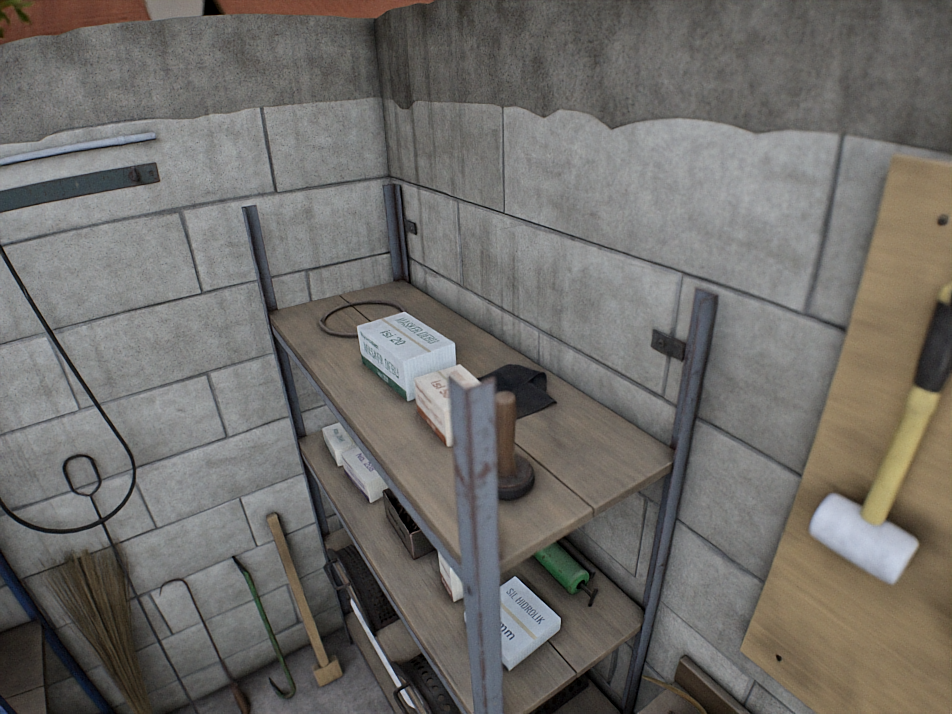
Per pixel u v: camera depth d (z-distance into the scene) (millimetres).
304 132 1307
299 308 1380
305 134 1310
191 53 1099
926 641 557
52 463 1225
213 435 1455
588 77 795
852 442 585
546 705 1250
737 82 611
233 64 1156
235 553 1631
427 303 1397
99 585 1353
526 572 1129
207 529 1545
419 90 1210
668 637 1022
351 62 1305
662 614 1018
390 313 1343
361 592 1451
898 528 530
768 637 762
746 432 746
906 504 548
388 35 1254
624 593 1077
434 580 1114
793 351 654
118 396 1272
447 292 1381
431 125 1212
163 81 1087
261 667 1863
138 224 1166
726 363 742
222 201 1260
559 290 1000
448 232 1288
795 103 564
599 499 759
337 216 1436
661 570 952
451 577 1032
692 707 954
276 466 1608
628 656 1158
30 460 1190
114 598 1364
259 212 1316
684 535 908
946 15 418
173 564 1518
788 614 721
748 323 696
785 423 690
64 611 1289
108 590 1421
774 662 764
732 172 654
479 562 629
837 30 503
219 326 1361
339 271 1497
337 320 1311
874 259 514
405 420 935
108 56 1008
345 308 1375
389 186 1434
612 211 837
